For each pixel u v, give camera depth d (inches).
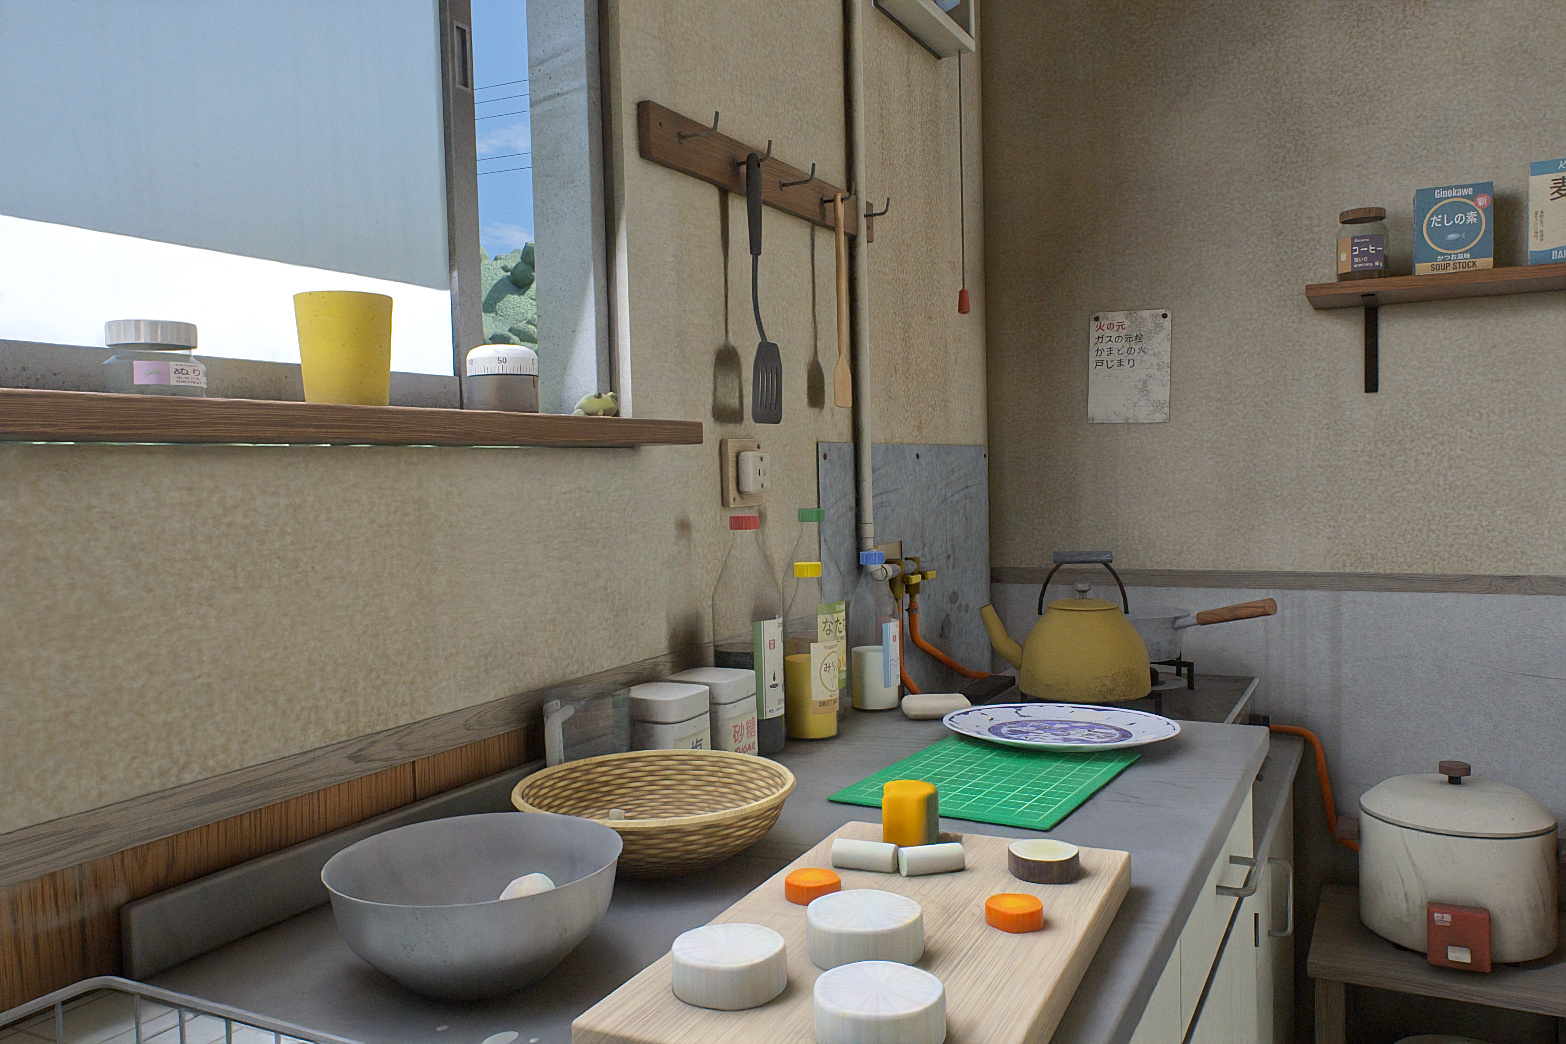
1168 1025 37.11
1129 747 53.51
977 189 93.13
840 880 32.54
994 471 95.09
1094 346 90.92
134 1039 27.80
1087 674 63.18
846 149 71.45
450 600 41.90
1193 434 88.04
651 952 31.99
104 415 27.53
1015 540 94.62
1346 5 81.99
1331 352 83.54
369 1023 28.26
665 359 54.03
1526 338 78.22
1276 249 84.80
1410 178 80.78
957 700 60.19
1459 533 80.53
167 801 32.28
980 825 42.50
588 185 50.82
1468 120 79.08
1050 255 92.18
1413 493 81.65
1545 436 78.02
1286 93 84.00
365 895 31.94
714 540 57.82
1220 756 51.49
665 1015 25.81
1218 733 55.80
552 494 46.89
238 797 34.23
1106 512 91.24
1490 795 72.05
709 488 57.41
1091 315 90.91
